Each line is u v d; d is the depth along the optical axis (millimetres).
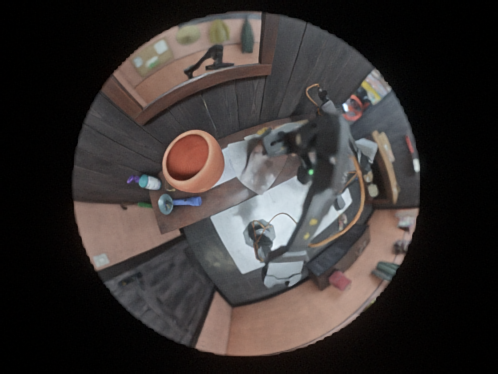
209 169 283
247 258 577
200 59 120
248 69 192
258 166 405
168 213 441
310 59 161
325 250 1198
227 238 600
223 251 1227
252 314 733
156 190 482
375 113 592
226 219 621
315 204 127
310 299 655
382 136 589
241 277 1151
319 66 188
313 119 114
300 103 455
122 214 457
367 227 821
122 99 77
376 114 583
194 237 1254
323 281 717
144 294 226
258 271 1171
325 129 99
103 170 177
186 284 703
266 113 477
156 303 244
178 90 174
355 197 1337
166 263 677
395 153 491
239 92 297
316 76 251
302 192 648
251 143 519
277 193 648
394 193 545
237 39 88
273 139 184
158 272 516
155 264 541
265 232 531
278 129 183
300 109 516
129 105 108
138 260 396
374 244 649
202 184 296
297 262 180
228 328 479
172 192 481
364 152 735
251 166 422
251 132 537
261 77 250
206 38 65
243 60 162
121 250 299
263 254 333
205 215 464
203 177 280
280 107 457
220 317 606
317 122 108
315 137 134
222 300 939
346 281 479
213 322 463
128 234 441
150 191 481
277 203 637
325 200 122
